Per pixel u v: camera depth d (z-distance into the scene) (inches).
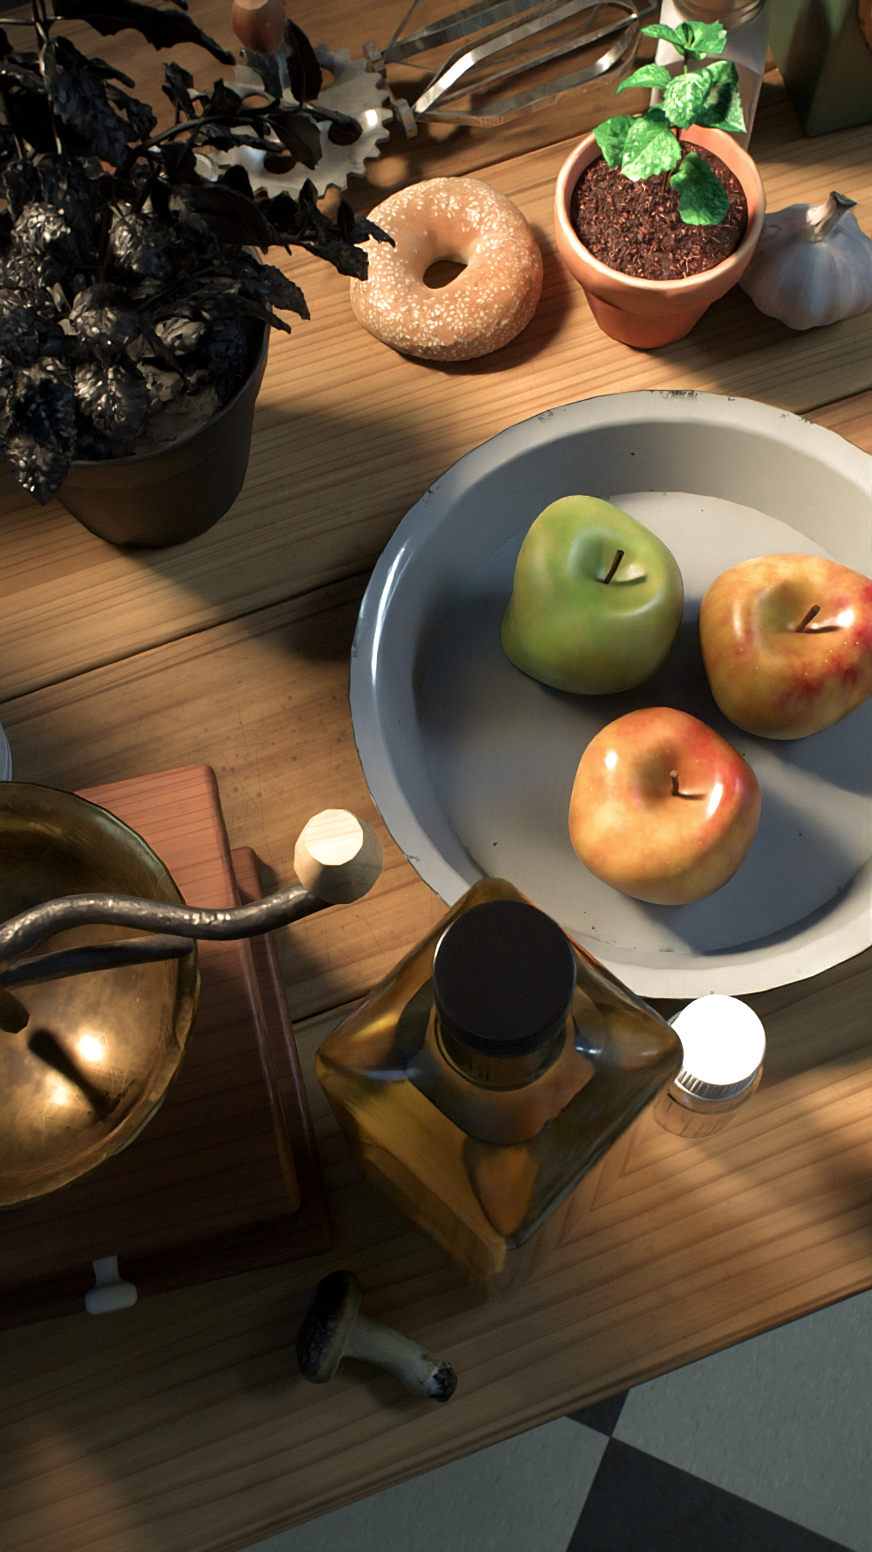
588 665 27.21
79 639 29.88
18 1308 25.88
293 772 29.01
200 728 29.30
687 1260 26.37
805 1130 26.94
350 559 30.22
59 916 20.38
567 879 28.18
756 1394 54.01
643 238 29.00
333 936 28.11
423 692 29.24
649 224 29.09
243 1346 26.15
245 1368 26.06
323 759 29.07
